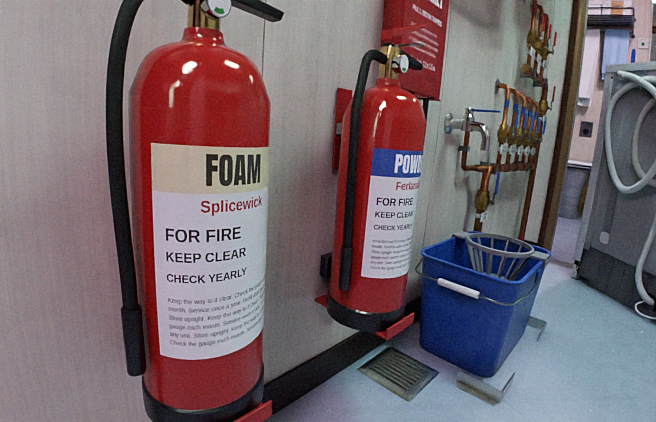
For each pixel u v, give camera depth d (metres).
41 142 0.348
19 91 0.323
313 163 0.652
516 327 0.907
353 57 0.674
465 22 0.983
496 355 0.833
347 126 0.587
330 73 0.638
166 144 0.312
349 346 0.850
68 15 0.340
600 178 1.418
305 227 0.669
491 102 1.236
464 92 1.058
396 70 0.580
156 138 0.312
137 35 0.397
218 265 0.346
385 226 0.583
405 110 0.553
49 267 0.376
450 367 0.890
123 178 0.318
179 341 0.353
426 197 1.005
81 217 0.393
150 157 0.318
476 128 0.953
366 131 0.560
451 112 1.018
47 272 0.375
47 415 0.395
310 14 0.578
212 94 0.310
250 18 0.501
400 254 0.607
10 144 0.327
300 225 0.658
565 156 1.667
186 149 0.313
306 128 0.622
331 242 0.734
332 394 0.769
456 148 1.089
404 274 0.631
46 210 0.364
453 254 1.086
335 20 0.621
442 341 0.910
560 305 1.279
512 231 1.777
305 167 0.639
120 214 0.320
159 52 0.314
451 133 1.044
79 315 0.409
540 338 1.046
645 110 1.187
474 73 1.087
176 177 0.317
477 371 0.855
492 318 0.807
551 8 1.622
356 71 0.688
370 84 0.727
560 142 1.668
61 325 0.395
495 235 1.107
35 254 0.363
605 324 1.145
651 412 0.719
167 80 0.304
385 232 0.586
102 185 0.404
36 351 0.377
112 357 0.448
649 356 0.951
